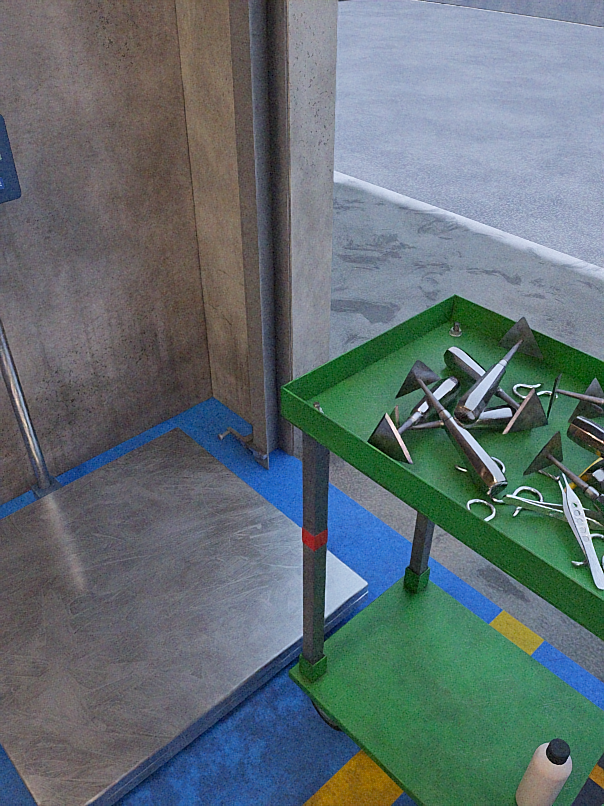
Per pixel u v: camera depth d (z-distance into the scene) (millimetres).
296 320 1559
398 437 703
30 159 1330
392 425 702
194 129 1521
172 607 1335
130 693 1191
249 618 1315
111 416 1774
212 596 1356
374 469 719
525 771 953
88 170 1424
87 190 1444
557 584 587
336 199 3216
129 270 1609
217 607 1335
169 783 1145
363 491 1697
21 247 1401
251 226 1370
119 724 1146
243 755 1183
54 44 1260
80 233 1479
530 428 759
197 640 1277
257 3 1180
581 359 851
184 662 1240
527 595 1448
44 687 1199
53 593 1360
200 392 1960
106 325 1635
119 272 1592
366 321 2338
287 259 1459
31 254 1423
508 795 987
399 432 731
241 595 1357
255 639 1278
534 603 1431
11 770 1158
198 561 1425
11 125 1276
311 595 1001
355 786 1140
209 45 1362
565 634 1371
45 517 1523
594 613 568
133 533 1486
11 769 1159
